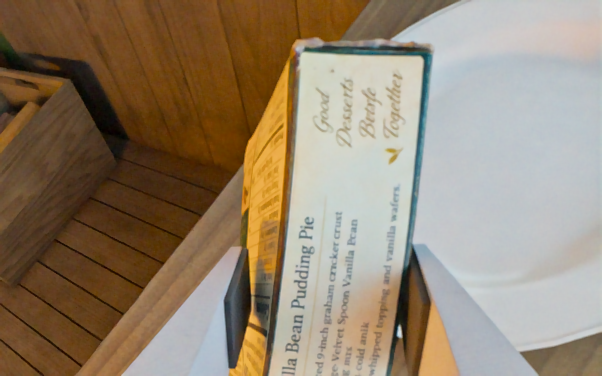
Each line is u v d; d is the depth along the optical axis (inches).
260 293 5.30
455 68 14.04
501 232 11.74
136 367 3.77
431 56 3.92
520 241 11.42
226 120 44.82
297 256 4.51
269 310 4.78
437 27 14.31
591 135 11.54
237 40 34.89
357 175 4.27
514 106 12.83
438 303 3.52
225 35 35.26
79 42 49.32
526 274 10.88
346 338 4.48
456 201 12.64
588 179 11.17
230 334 4.70
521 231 11.49
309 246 4.47
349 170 4.29
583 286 9.84
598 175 11.10
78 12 44.68
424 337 3.82
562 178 11.48
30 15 50.39
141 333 16.18
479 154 12.81
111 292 53.61
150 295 16.61
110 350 16.46
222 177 53.01
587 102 11.91
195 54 39.52
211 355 4.18
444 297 3.57
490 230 11.90
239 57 36.36
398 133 4.10
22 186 53.45
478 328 3.13
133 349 16.07
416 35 14.55
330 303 4.48
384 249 4.28
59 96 50.31
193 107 46.58
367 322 4.40
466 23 13.92
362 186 4.27
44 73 60.66
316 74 4.27
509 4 13.44
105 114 60.04
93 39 47.23
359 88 4.17
